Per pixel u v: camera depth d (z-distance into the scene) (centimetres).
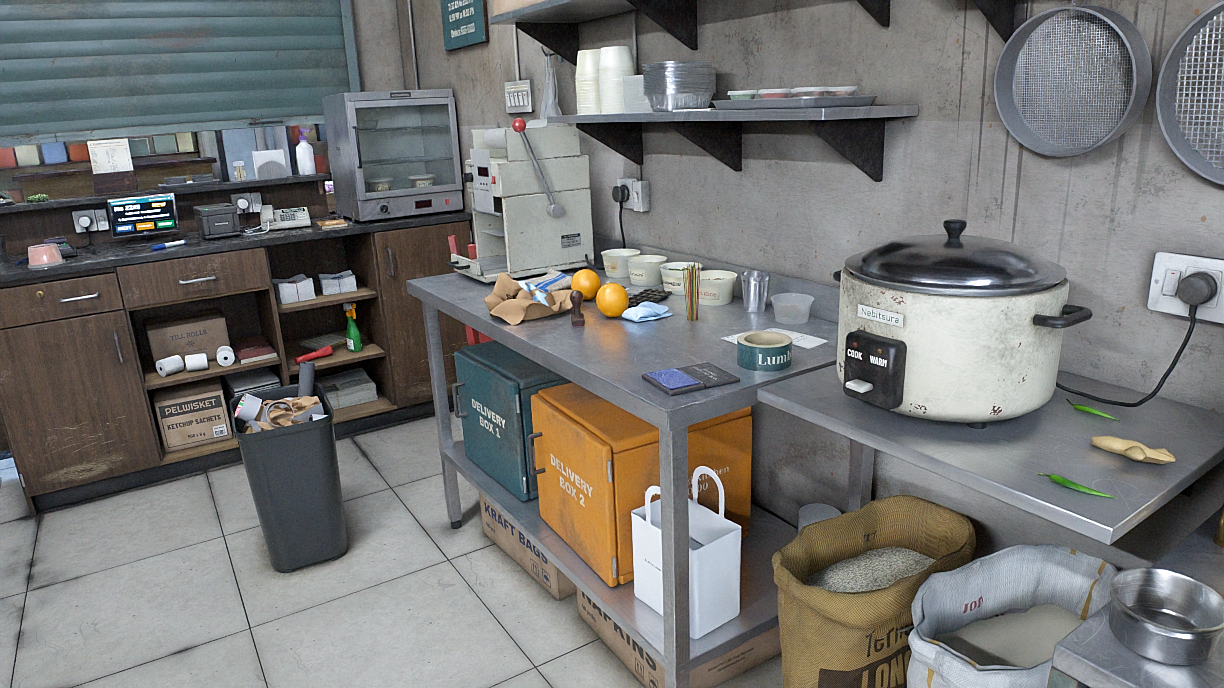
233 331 346.2
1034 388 104.9
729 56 183.9
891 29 144.8
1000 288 99.5
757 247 189.4
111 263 267.3
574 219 230.7
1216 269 103.3
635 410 134.0
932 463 100.8
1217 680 69.0
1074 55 114.5
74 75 301.2
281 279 326.4
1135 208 114.6
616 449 162.5
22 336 257.2
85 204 292.2
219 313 322.8
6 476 306.5
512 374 206.9
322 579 230.8
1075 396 118.3
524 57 271.1
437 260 336.4
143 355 326.4
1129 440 97.1
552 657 194.0
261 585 228.3
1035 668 96.1
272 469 221.9
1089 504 86.8
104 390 275.6
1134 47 104.6
